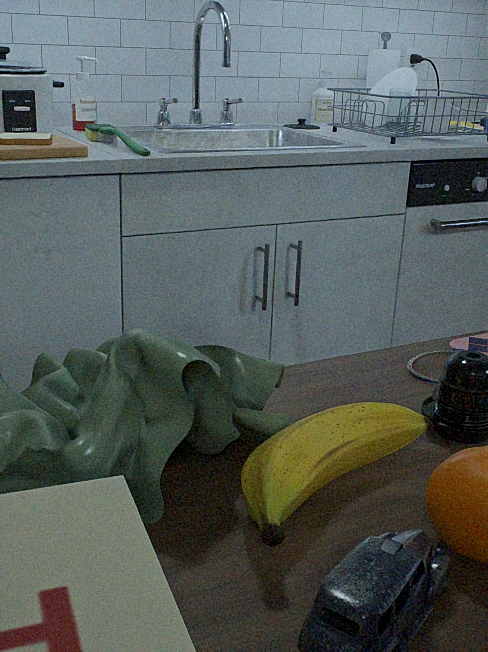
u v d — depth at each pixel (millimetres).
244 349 1947
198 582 351
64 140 1693
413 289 2164
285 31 2375
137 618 269
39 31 2045
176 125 2162
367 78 2455
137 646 257
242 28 2306
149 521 378
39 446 382
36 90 1798
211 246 1806
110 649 255
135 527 319
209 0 2232
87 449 381
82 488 345
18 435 398
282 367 458
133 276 1737
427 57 2654
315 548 378
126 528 318
